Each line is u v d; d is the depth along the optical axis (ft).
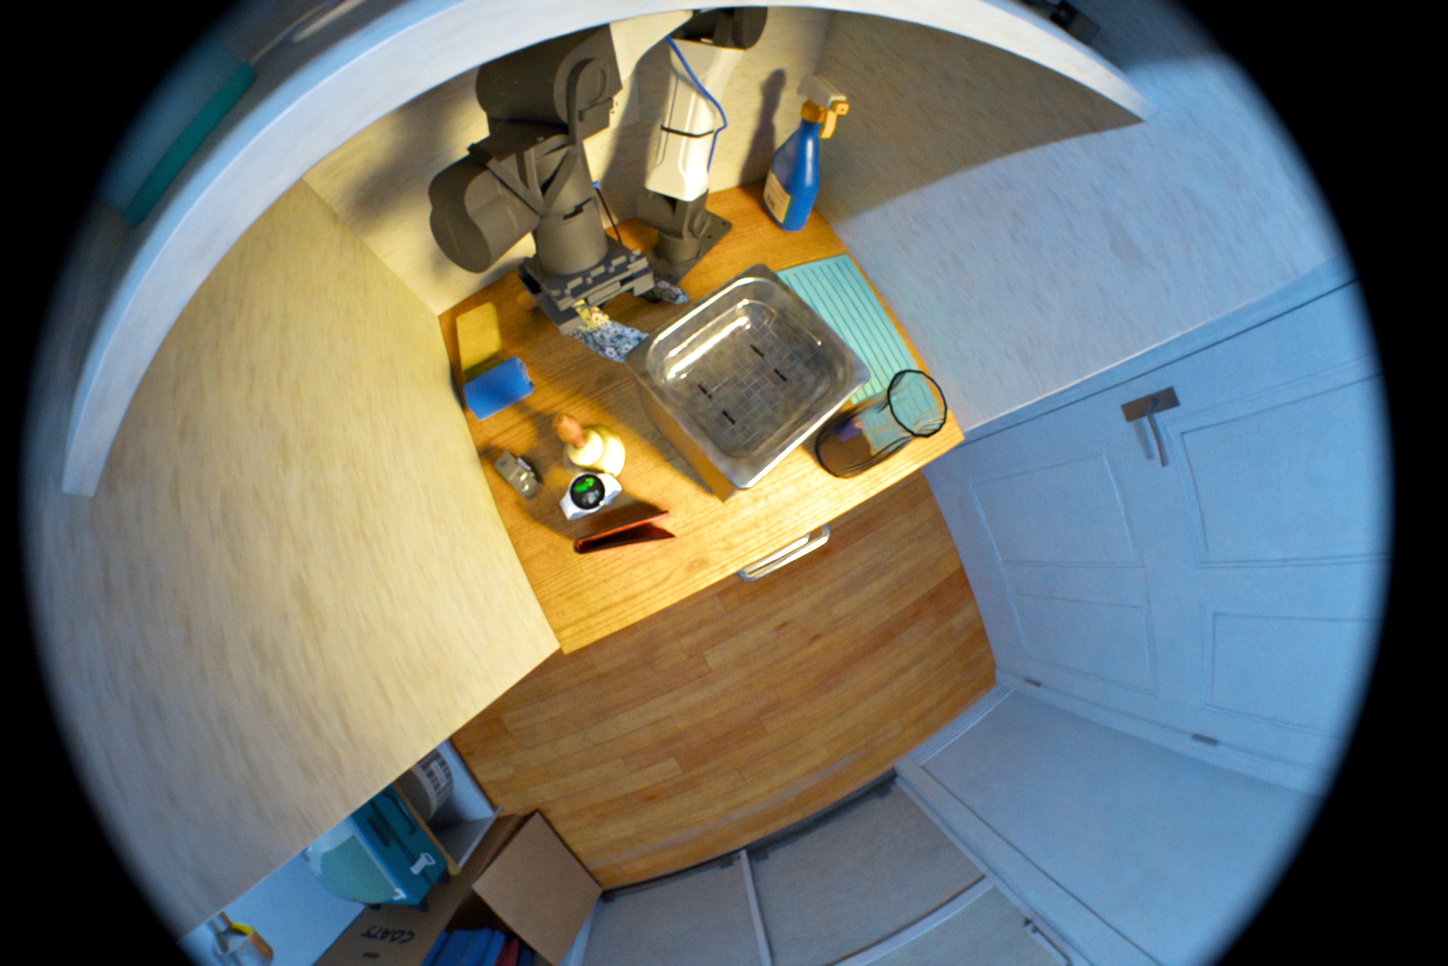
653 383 1.122
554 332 1.763
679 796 4.291
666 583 1.674
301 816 0.259
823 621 4.610
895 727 4.504
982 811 2.828
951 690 4.585
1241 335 0.721
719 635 4.539
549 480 1.693
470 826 3.633
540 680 4.371
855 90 1.102
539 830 3.835
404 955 1.348
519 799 4.156
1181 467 1.461
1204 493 1.300
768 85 1.229
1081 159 0.554
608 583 1.662
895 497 4.807
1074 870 1.457
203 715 0.191
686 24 0.692
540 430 1.713
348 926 1.572
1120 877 1.048
